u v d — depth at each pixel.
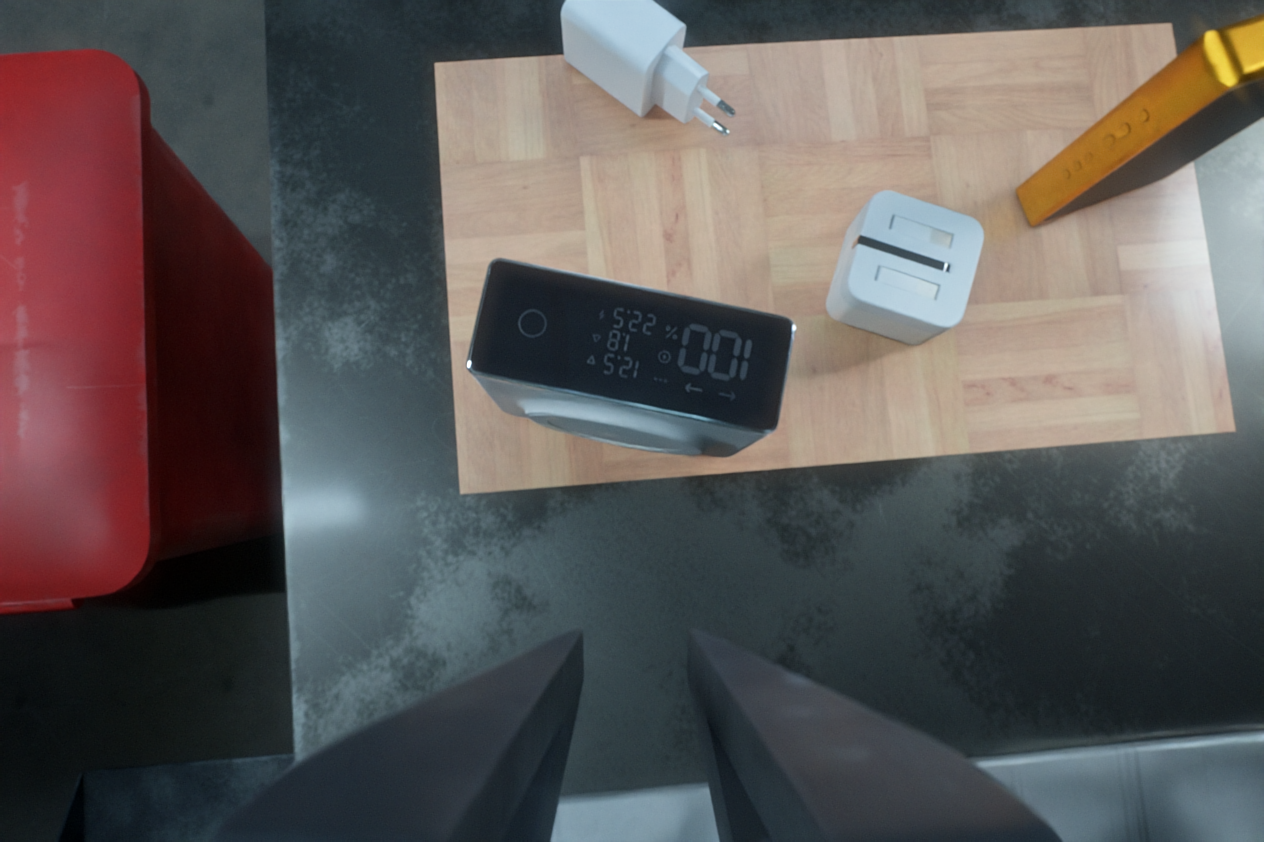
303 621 0.348
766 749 0.088
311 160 0.368
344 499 0.354
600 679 0.350
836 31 0.382
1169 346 0.371
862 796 0.075
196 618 0.851
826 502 0.360
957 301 0.330
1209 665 0.359
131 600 0.851
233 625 0.852
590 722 0.348
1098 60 0.384
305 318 0.361
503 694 0.105
